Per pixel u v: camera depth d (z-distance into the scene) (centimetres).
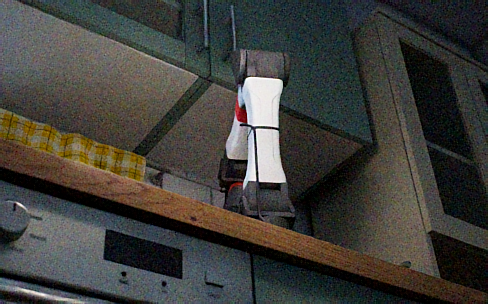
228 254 91.1
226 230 91.3
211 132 168.1
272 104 119.8
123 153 162.8
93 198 82.7
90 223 81.3
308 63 177.5
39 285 74.1
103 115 161.3
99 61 147.3
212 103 159.7
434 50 208.9
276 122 118.6
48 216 78.6
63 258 76.8
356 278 102.7
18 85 152.0
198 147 172.6
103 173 84.7
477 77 216.4
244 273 90.9
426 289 109.2
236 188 137.5
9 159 78.1
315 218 195.0
